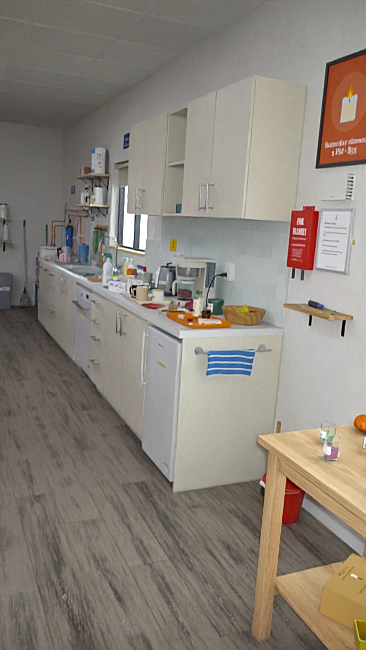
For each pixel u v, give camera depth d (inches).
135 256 213.04
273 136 111.46
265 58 126.65
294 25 116.14
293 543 102.47
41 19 146.78
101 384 171.24
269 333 120.53
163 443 122.91
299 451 69.75
